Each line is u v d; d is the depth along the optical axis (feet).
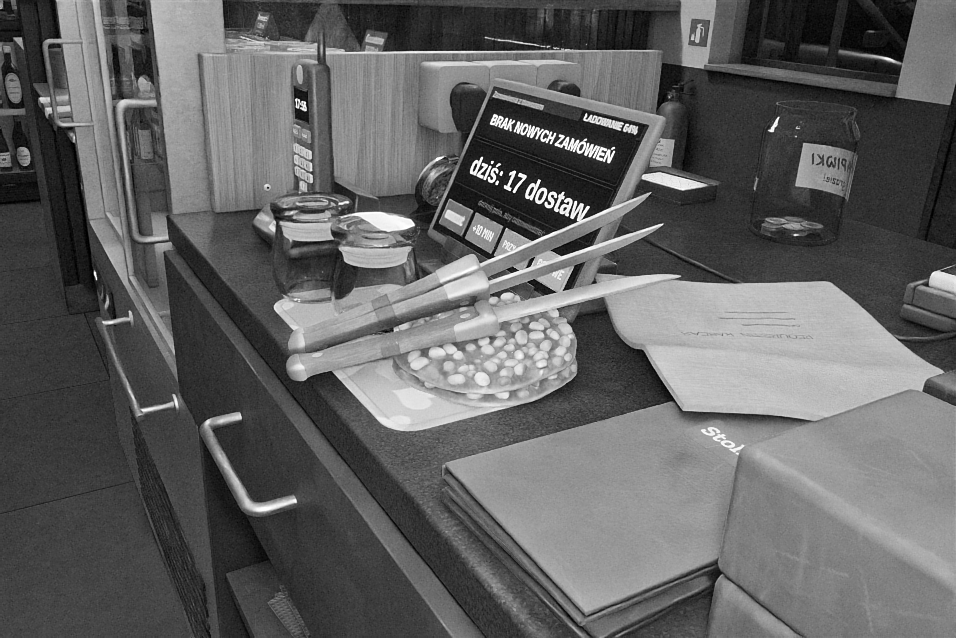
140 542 5.939
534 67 3.297
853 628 0.840
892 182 9.611
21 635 5.078
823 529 0.852
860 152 9.897
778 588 0.919
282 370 1.985
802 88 10.438
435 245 2.762
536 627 1.147
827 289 2.388
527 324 1.912
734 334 2.103
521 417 1.697
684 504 1.314
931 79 9.023
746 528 0.946
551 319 1.945
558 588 1.157
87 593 5.438
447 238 2.522
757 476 0.918
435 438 1.607
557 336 1.852
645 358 1.990
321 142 2.565
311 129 2.545
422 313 1.863
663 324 2.152
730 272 2.620
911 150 9.351
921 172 9.294
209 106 2.868
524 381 1.726
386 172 3.306
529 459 1.420
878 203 9.807
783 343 2.049
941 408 1.037
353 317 1.873
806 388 1.735
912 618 0.779
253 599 3.451
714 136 11.818
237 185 3.016
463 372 1.736
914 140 9.301
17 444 7.076
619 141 2.031
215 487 3.419
